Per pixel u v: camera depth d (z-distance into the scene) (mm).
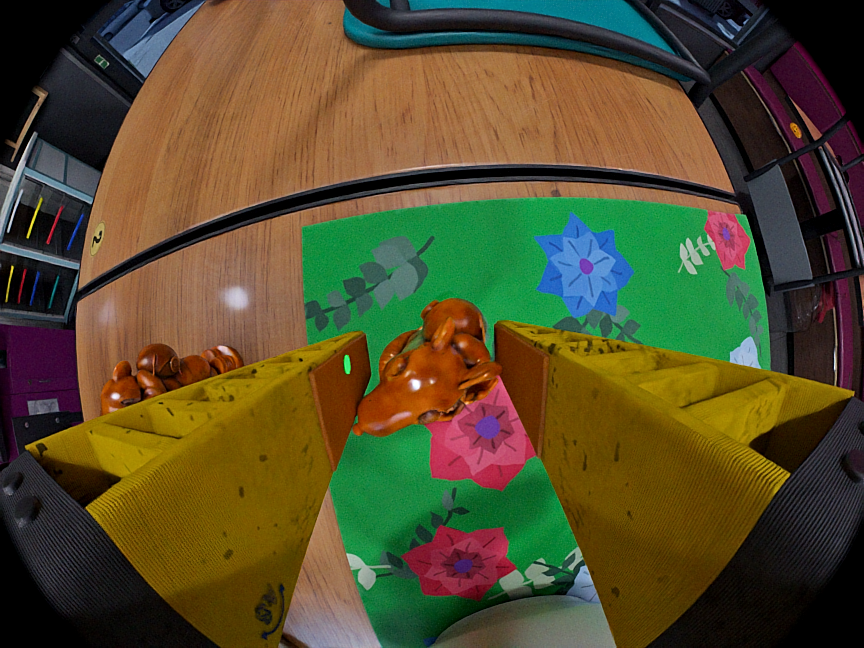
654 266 162
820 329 574
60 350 693
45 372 564
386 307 164
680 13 493
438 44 169
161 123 179
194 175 173
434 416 74
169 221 172
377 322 164
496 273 163
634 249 162
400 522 159
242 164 171
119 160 180
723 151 910
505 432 160
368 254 165
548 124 168
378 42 163
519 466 159
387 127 170
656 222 163
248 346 166
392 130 169
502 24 143
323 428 55
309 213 168
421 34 157
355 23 158
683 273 161
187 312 168
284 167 170
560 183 166
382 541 159
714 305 159
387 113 170
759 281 153
